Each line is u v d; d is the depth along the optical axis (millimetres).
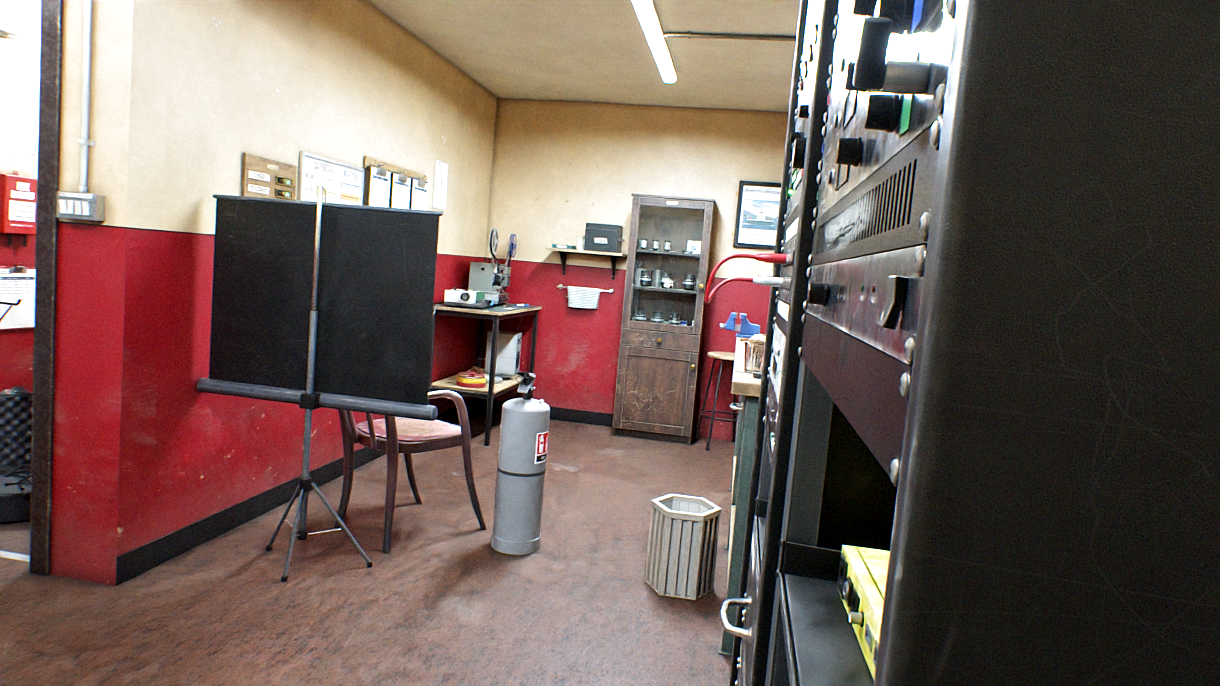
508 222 5761
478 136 5397
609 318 5679
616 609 2669
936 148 264
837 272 515
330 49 3454
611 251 5410
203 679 2038
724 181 5462
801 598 683
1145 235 195
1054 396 201
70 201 2399
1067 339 200
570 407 5780
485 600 2651
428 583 2748
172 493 2742
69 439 2516
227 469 3033
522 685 2141
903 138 331
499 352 5522
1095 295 198
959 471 207
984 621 209
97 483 2509
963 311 204
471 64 4777
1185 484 197
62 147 2442
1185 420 196
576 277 5700
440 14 3829
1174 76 191
